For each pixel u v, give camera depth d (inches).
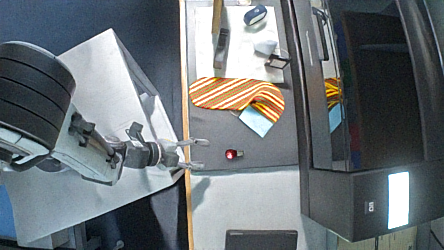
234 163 24.73
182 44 26.88
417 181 15.13
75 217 22.66
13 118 4.75
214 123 25.18
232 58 25.95
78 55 24.59
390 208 14.90
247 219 24.76
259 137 25.04
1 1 59.37
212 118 25.24
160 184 23.13
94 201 22.88
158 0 58.70
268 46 24.69
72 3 58.80
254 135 25.06
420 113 15.94
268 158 24.80
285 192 25.09
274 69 25.83
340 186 16.54
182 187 53.56
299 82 23.89
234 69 25.81
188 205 24.92
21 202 22.73
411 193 15.03
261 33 26.31
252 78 25.60
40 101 5.31
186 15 26.57
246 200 25.00
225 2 26.77
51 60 5.57
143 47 57.20
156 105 49.61
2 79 4.76
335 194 17.25
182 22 27.19
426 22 16.71
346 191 15.68
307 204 22.64
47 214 22.64
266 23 26.46
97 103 24.00
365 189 15.10
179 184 53.64
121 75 24.33
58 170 21.44
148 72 56.49
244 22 26.02
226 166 24.70
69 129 7.46
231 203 24.96
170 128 49.53
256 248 23.27
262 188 25.14
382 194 15.05
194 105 25.39
